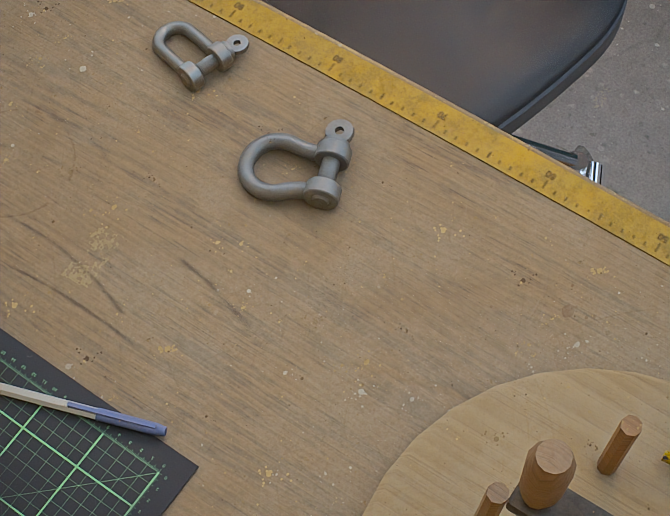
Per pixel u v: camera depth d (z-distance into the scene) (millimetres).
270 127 1077
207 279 1012
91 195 1047
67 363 979
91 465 938
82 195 1047
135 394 967
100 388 970
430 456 890
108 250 1023
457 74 1629
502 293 1007
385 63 1639
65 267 1016
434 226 1034
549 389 912
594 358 981
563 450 704
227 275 1013
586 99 2186
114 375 974
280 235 1030
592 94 2191
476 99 1615
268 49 1114
